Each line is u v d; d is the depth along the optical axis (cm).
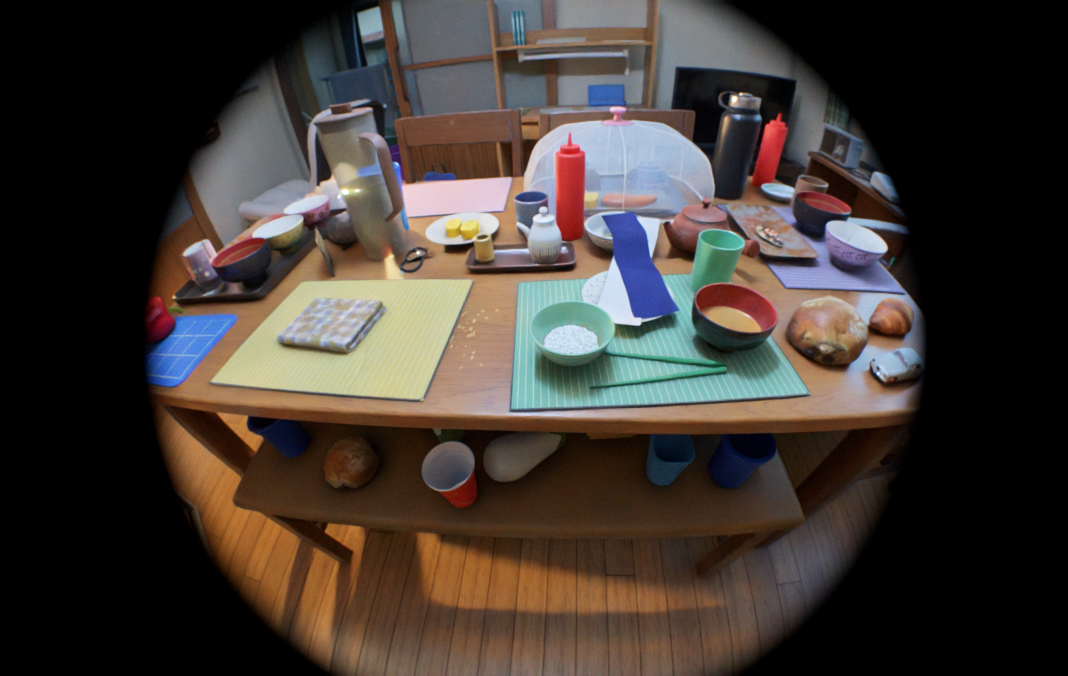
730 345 37.8
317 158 143.9
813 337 38.6
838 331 37.1
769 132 76.7
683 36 174.0
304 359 45.7
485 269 58.8
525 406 37.8
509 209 80.9
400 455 63.4
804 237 63.6
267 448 65.3
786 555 80.4
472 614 77.4
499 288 56.0
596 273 57.6
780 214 72.0
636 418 36.2
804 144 180.8
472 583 82.8
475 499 56.4
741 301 43.1
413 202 88.7
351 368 43.9
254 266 58.7
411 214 82.3
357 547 90.0
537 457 56.9
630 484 56.8
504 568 85.3
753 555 81.8
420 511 55.3
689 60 182.8
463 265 62.4
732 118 68.1
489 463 54.2
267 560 86.0
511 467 53.7
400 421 39.3
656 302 48.0
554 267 58.2
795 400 36.0
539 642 72.3
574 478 58.3
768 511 51.0
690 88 170.1
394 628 74.9
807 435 106.0
